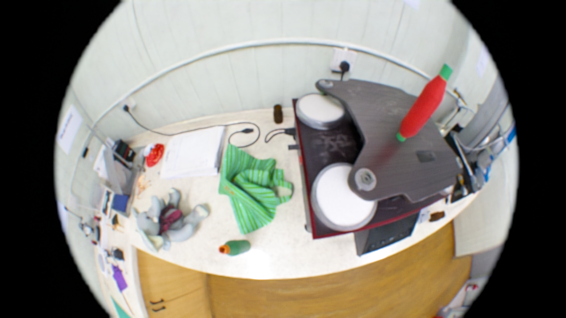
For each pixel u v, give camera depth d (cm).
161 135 64.7
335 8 23.9
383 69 42.6
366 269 101.5
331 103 42.0
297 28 31.8
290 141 59.9
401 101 33.0
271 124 64.7
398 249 37.2
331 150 36.2
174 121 60.8
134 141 63.5
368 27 27.8
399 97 34.0
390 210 28.1
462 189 30.7
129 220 39.6
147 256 44.1
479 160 22.6
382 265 101.0
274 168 54.0
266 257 39.1
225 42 33.5
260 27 30.7
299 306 87.7
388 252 37.3
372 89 34.4
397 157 23.0
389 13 19.6
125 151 55.6
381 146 24.2
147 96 41.9
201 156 51.3
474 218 58.0
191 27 24.4
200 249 39.0
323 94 35.4
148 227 25.5
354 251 39.1
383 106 30.5
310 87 53.9
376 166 22.1
